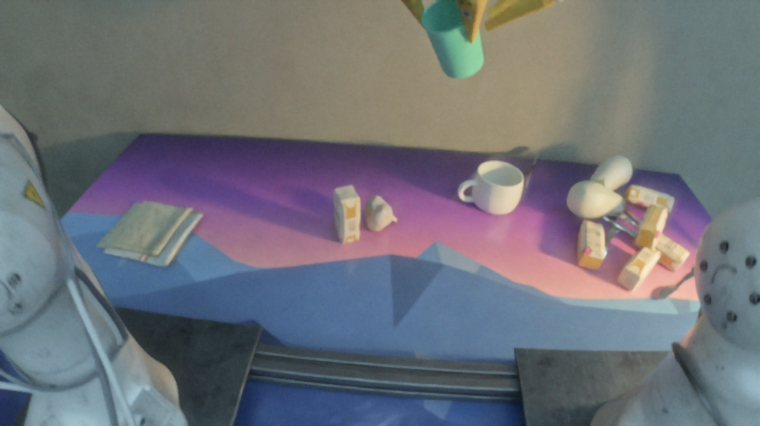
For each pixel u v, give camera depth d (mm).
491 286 706
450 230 814
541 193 918
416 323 645
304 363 549
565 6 845
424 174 958
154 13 905
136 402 399
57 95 1052
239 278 702
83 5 889
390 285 703
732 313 212
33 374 319
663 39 861
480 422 523
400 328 637
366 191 902
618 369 531
